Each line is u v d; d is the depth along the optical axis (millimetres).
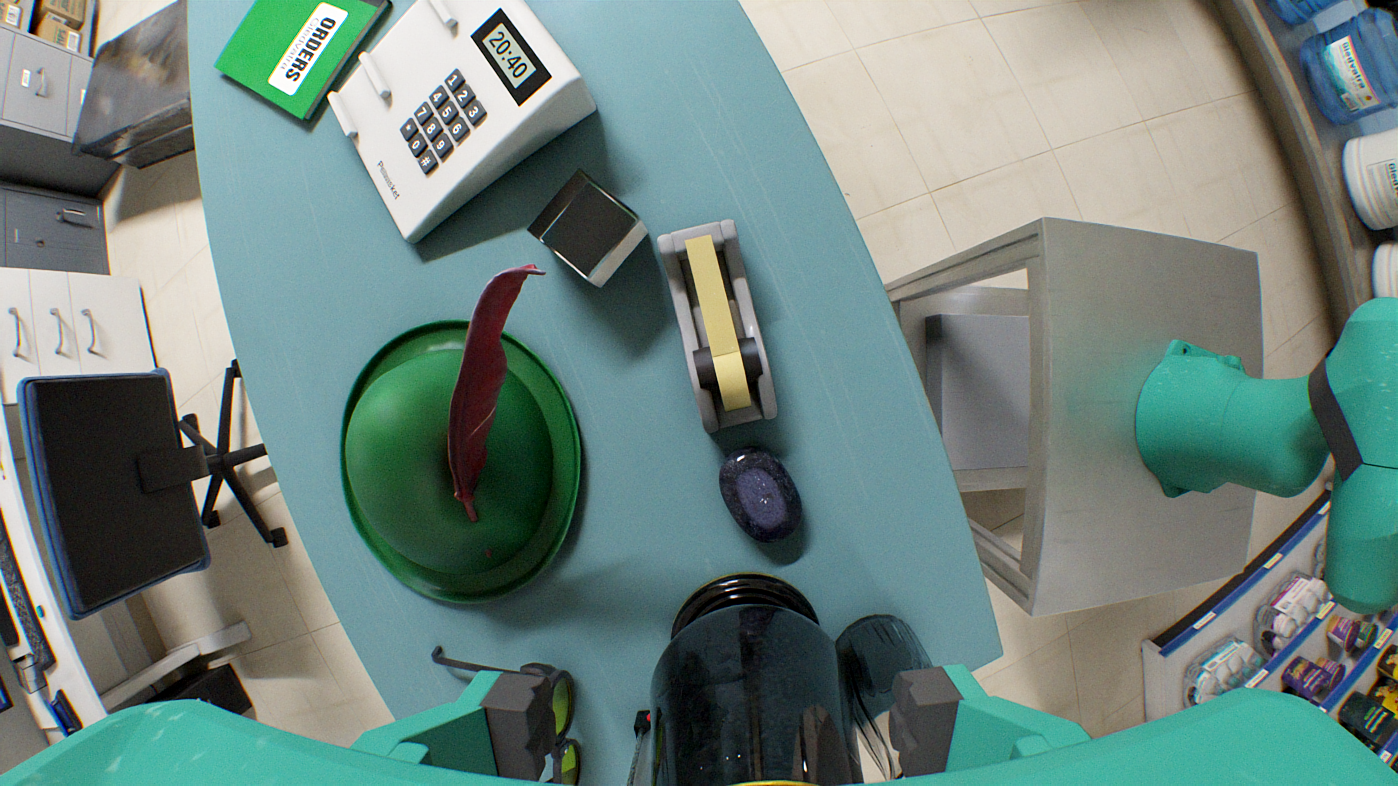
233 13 490
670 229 489
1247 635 1222
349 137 497
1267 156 1209
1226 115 1213
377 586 535
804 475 501
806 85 1319
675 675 372
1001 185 1309
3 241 950
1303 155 1109
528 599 525
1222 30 1172
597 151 486
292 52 478
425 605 533
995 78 1280
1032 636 1405
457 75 430
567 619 524
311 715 1566
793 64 1315
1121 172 1276
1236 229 1253
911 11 1277
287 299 515
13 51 774
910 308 1209
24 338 914
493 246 499
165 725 62
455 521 429
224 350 1472
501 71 422
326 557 536
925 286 985
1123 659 1394
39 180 1129
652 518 511
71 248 1285
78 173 1283
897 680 113
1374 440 226
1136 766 55
